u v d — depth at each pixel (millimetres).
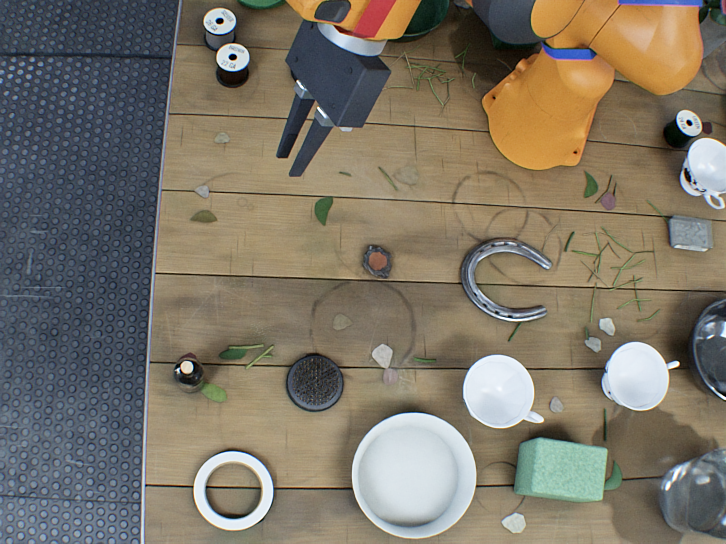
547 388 1145
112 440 1872
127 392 1913
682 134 1277
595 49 959
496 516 1077
